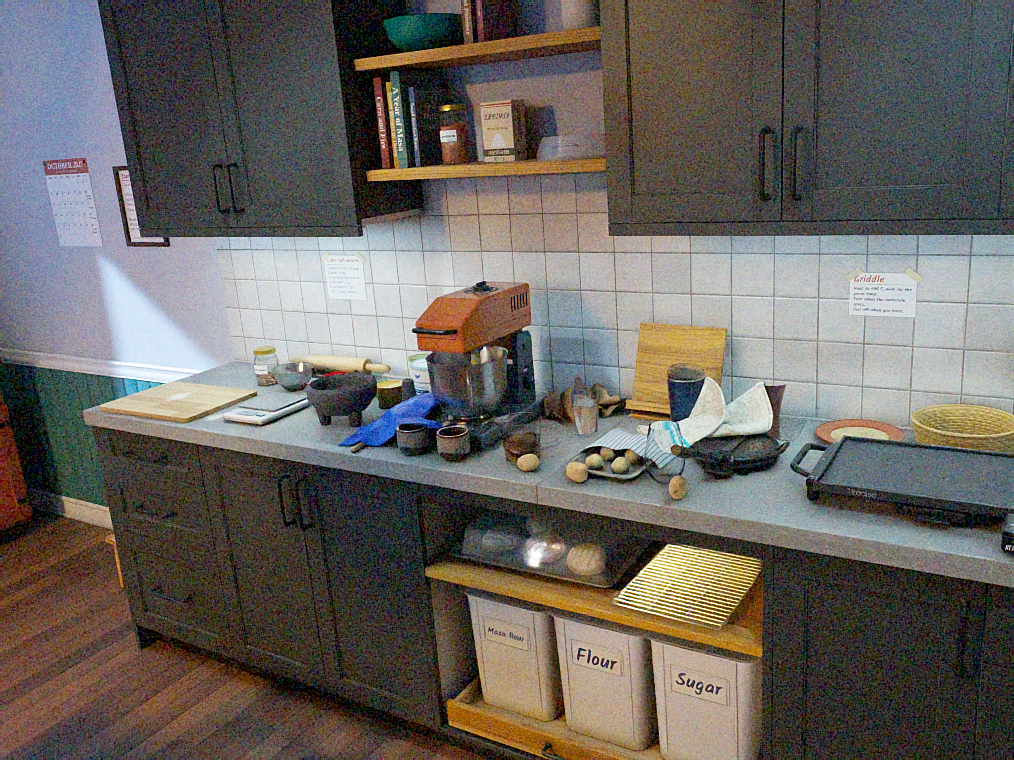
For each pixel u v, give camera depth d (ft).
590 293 8.340
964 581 5.232
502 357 7.487
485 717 7.641
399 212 8.743
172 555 9.440
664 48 6.350
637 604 6.641
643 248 7.943
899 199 5.797
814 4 5.750
